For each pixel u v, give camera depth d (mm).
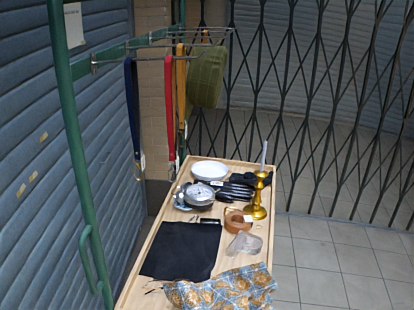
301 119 3869
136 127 605
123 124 1701
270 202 1213
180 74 632
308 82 3522
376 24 1298
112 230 1779
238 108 4022
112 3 1177
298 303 1917
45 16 749
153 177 2257
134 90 556
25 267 979
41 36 773
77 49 1014
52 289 1172
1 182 791
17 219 896
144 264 1013
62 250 1215
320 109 3754
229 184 1247
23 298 995
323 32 2953
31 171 924
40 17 728
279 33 3116
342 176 2137
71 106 494
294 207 2539
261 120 3785
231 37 1597
